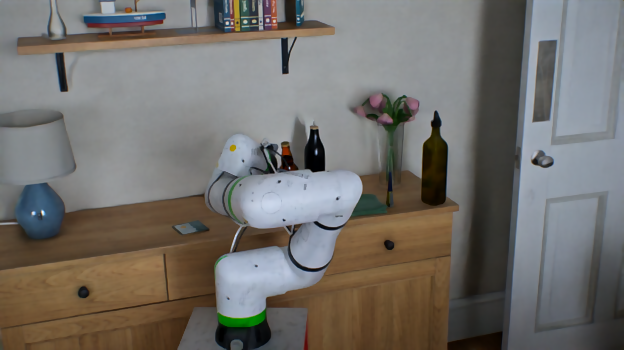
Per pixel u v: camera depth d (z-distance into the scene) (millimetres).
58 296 2360
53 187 2678
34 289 2329
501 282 3445
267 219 1747
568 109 2724
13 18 2472
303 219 1789
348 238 2626
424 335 2868
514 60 3114
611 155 2835
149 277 2437
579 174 2820
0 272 2265
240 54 2745
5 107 2547
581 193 2850
